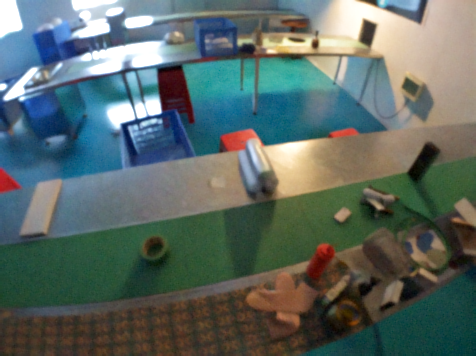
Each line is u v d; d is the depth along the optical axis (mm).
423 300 1388
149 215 964
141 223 936
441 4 1621
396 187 1090
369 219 962
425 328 1252
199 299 741
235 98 3190
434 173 1165
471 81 1603
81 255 820
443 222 944
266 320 694
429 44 1934
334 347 1237
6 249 797
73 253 823
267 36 2812
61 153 2397
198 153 2399
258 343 651
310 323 690
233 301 740
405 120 2528
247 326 686
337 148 1284
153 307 714
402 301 720
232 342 652
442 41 1774
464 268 780
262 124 2768
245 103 3099
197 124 2751
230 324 689
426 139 1390
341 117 2936
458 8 1465
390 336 1250
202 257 844
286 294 750
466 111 1734
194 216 965
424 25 1910
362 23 2811
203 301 737
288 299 738
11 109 2601
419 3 3400
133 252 845
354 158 1231
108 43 4842
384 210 977
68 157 2350
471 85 1614
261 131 2672
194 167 1162
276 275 804
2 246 803
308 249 870
